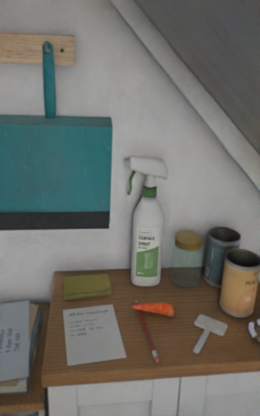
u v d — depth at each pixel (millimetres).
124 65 801
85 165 785
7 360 738
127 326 770
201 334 760
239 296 795
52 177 789
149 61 805
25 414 868
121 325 772
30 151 756
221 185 921
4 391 716
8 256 908
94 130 752
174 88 831
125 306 826
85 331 750
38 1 741
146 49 796
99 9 760
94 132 754
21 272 926
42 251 915
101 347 714
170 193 910
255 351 726
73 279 881
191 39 558
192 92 803
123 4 731
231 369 702
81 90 806
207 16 407
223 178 916
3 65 770
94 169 792
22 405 698
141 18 743
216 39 445
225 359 704
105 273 935
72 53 759
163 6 550
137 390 704
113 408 721
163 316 803
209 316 810
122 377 674
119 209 906
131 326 771
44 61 719
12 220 825
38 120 751
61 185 800
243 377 729
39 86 792
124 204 904
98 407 715
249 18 314
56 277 910
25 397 712
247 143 857
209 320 795
